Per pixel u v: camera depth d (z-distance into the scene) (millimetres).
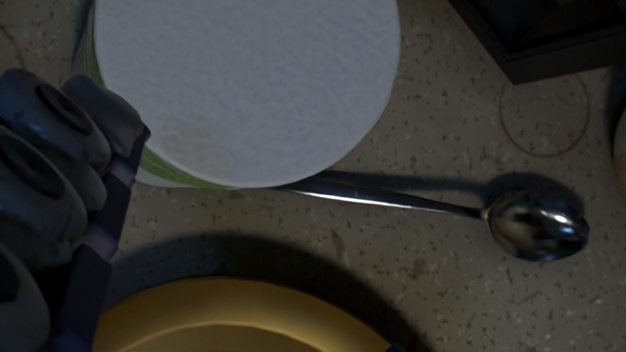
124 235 419
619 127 441
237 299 416
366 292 441
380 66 278
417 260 446
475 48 453
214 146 268
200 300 413
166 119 266
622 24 355
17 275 80
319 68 275
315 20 275
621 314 467
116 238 107
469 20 446
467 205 452
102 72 263
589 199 464
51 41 414
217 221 428
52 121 116
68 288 88
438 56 449
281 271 433
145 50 265
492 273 454
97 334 402
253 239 431
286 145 273
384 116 444
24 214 93
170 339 419
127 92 264
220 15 269
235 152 270
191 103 267
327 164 275
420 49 447
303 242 435
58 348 83
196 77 268
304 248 436
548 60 415
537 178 459
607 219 466
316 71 275
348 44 277
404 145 445
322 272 437
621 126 439
